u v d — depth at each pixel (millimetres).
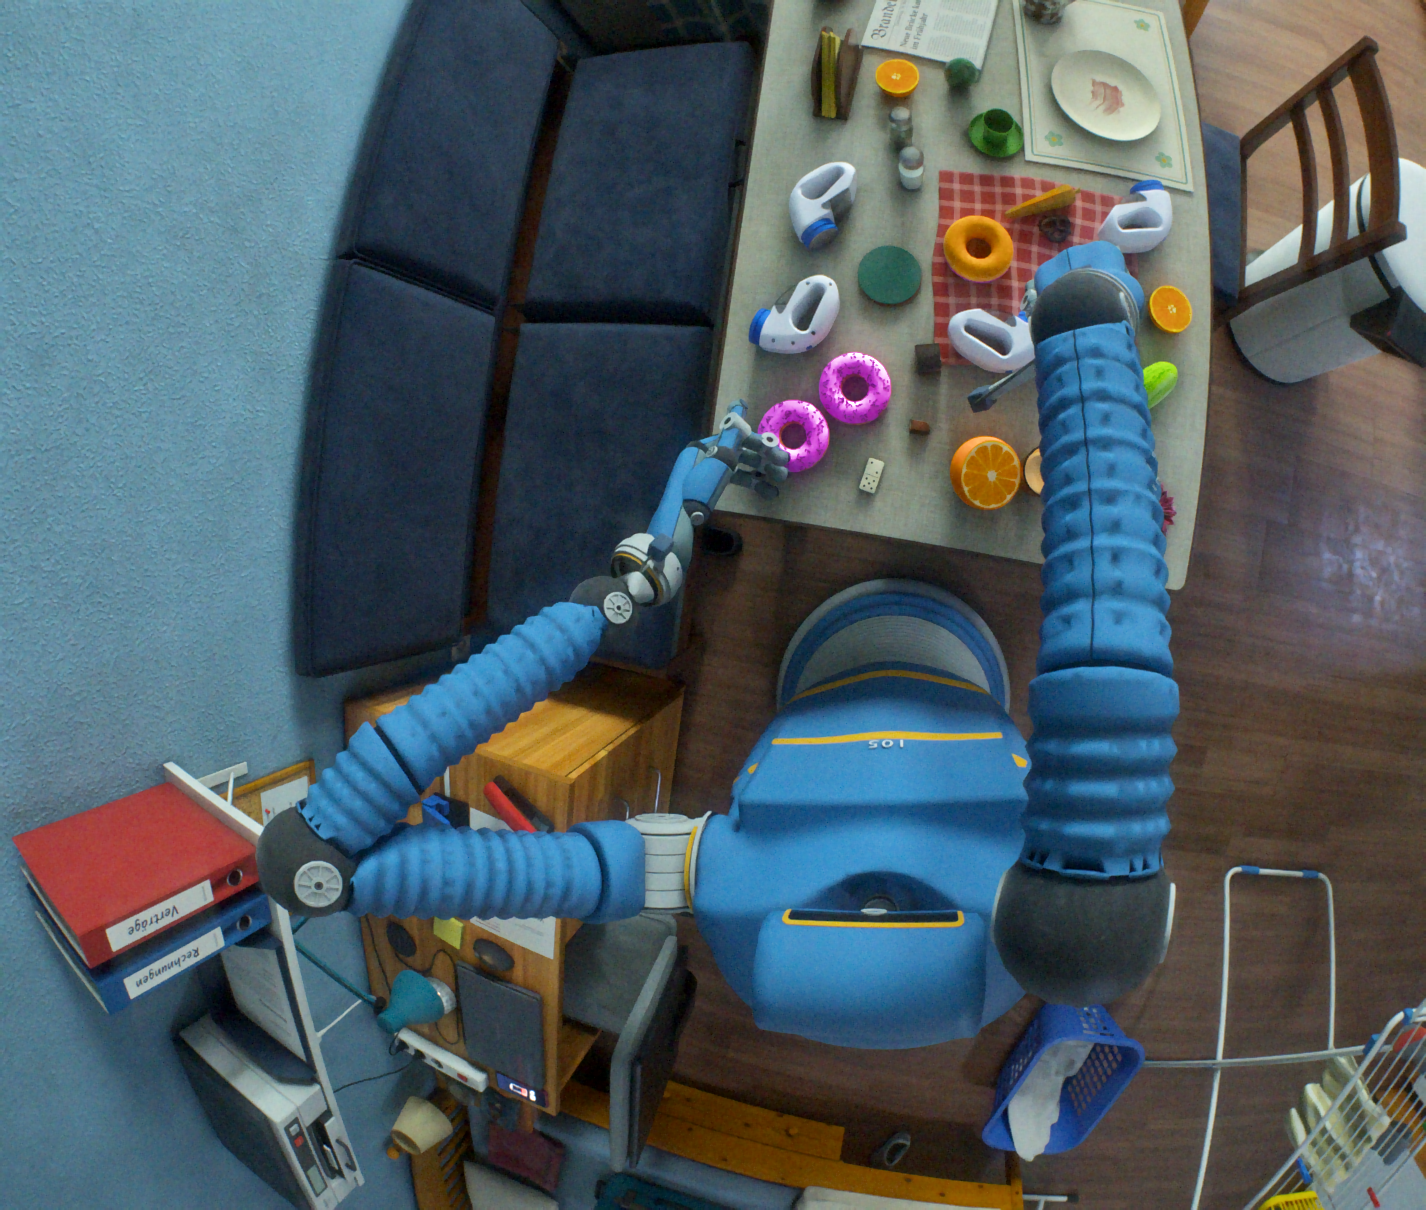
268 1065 779
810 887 639
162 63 526
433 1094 1684
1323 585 1249
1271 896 1335
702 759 1822
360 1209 1245
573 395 1360
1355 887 1227
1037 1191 1610
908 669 1110
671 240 1262
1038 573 1508
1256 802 1349
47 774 605
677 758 1845
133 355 677
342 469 1045
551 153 1441
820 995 453
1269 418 1264
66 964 587
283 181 839
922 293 852
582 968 1488
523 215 1480
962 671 1251
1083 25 698
